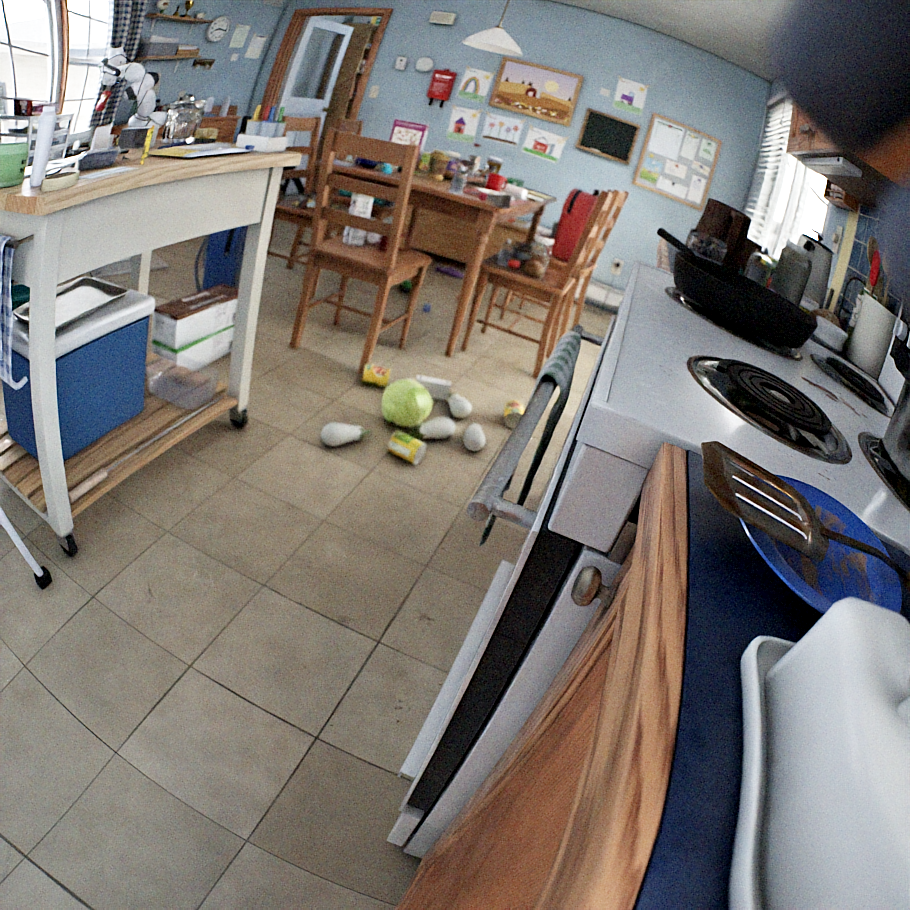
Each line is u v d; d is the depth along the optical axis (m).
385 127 4.210
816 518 0.304
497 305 3.096
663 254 1.285
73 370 1.240
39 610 1.045
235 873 0.719
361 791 0.978
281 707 1.097
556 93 3.698
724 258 1.099
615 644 0.348
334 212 2.158
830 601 0.252
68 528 1.187
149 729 0.935
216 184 1.260
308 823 0.882
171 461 1.649
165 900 0.610
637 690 0.208
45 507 1.175
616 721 0.213
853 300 1.340
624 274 4.175
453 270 3.999
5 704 0.785
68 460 1.335
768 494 0.301
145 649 1.098
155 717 0.966
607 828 0.151
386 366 2.544
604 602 0.429
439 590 1.510
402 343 2.724
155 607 1.203
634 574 0.313
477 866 0.409
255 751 0.987
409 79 3.963
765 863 0.122
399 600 1.446
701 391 0.507
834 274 1.563
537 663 0.531
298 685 1.156
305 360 2.409
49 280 0.870
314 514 1.634
